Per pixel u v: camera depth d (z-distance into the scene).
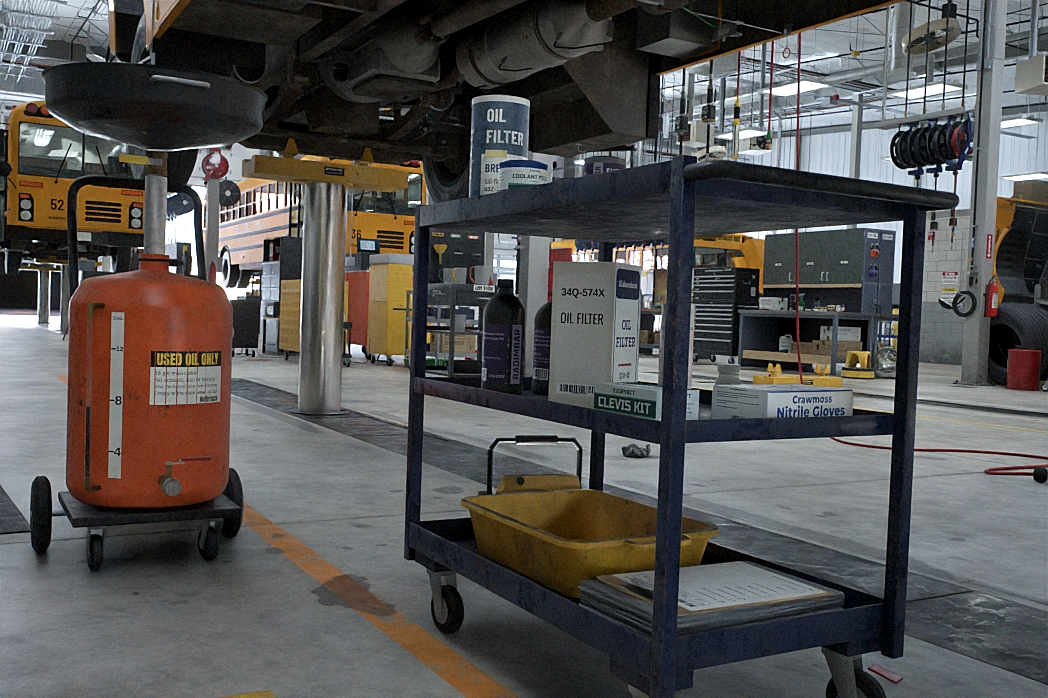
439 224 2.024
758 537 3.117
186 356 2.441
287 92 5.618
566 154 5.978
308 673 1.818
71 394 2.457
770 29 4.610
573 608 1.564
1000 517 3.596
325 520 3.135
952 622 2.282
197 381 2.466
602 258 2.340
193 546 2.733
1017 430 6.824
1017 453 5.399
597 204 1.561
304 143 6.236
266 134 5.924
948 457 5.240
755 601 1.561
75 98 2.327
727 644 1.464
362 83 5.322
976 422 7.311
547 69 5.319
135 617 2.101
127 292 2.395
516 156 2.002
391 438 5.248
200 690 1.719
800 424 1.514
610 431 1.484
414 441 2.119
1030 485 4.378
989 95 12.127
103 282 2.419
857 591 1.701
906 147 13.186
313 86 5.934
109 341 2.387
